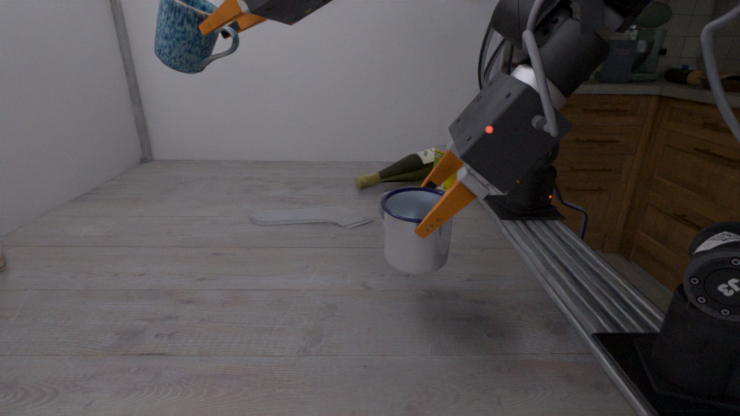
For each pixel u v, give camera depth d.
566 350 0.488
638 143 1.965
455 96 1.191
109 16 1.061
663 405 0.371
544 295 0.596
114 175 1.086
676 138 1.780
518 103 0.353
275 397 0.417
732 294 0.331
